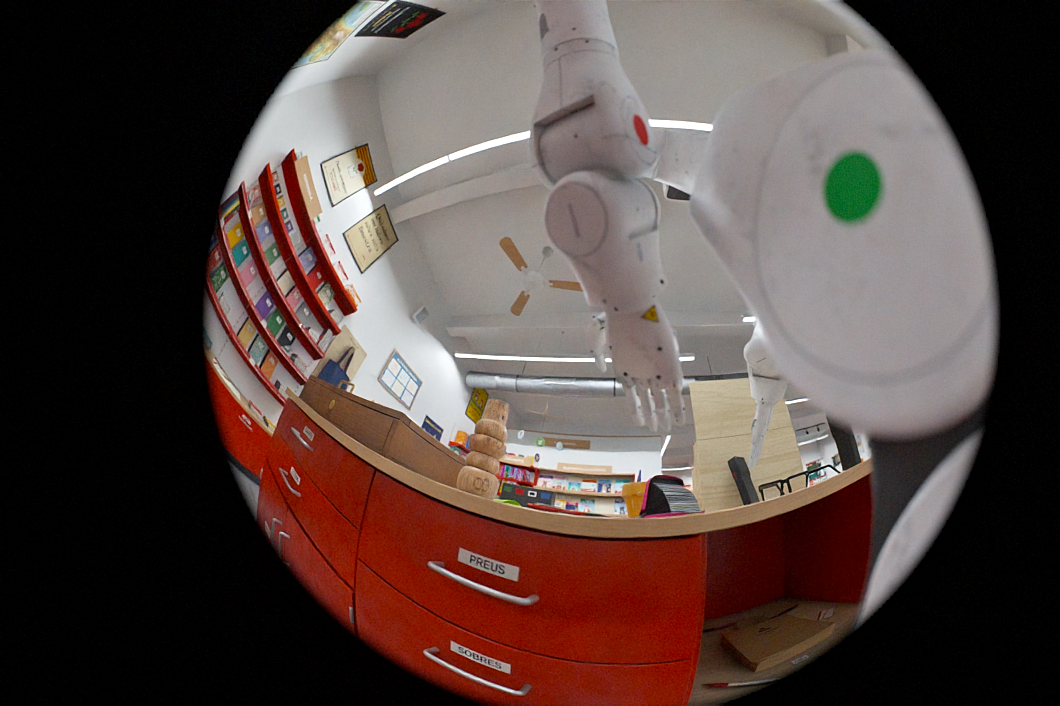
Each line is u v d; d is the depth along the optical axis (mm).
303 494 155
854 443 305
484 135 1921
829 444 6638
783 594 302
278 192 521
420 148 1911
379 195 1925
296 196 765
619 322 250
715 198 156
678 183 341
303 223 953
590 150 170
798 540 404
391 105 1416
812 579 238
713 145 162
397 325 2486
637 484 607
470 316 3650
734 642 135
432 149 1948
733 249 128
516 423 5964
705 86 1482
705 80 1436
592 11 113
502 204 2478
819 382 59
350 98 870
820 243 64
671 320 3240
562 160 186
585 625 135
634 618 141
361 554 135
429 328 3131
